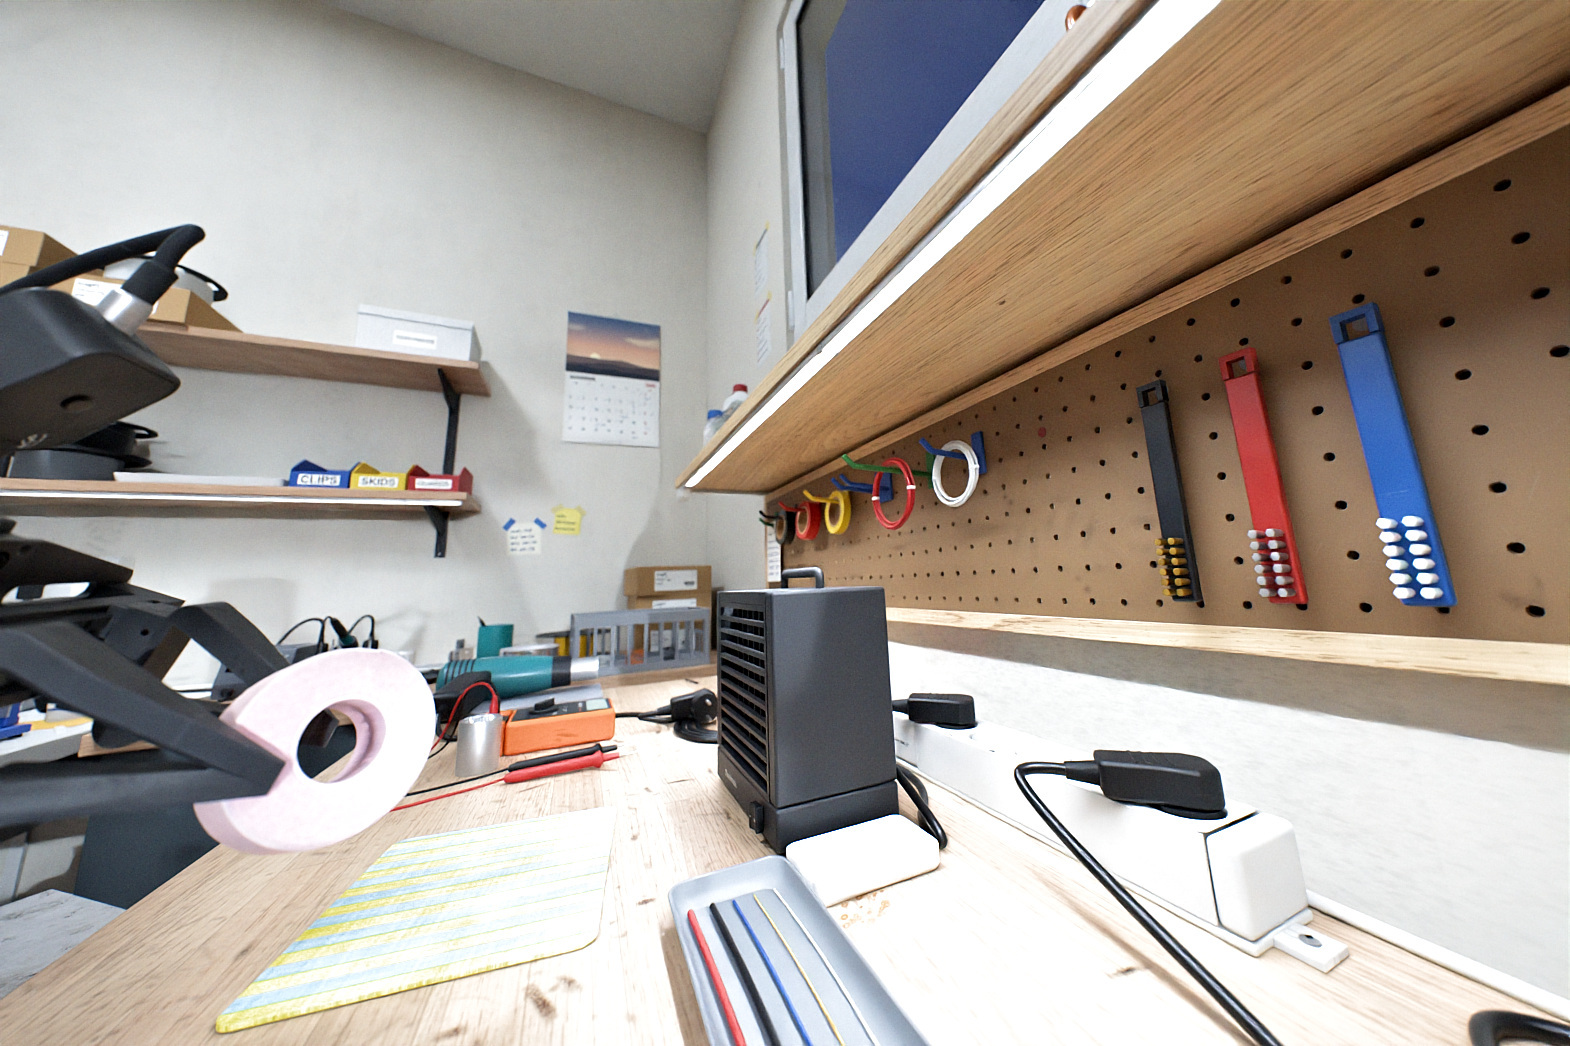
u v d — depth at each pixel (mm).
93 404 183
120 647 198
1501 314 218
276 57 1423
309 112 1431
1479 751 232
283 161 1384
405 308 1440
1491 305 221
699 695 648
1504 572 214
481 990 230
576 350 1614
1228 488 308
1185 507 318
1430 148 247
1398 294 246
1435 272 251
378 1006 223
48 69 1219
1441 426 232
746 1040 195
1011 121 230
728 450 721
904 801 405
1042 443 434
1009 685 485
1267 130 233
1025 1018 204
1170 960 230
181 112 1311
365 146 1475
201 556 1173
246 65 1389
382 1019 216
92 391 180
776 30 1236
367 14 1534
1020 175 244
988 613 483
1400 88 215
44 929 453
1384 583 246
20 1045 210
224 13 1391
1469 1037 183
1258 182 264
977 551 500
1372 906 261
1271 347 291
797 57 1115
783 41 1186
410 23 1563
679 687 900
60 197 1186
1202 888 249
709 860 330
